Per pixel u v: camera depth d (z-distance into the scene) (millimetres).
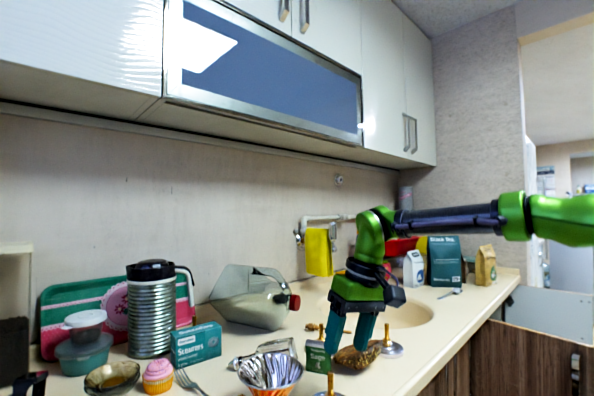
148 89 647
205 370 645
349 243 1605
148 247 890
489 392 1004
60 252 740
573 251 3026
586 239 275
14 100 671
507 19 1544
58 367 651
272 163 1243
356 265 468
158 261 738
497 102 1581
